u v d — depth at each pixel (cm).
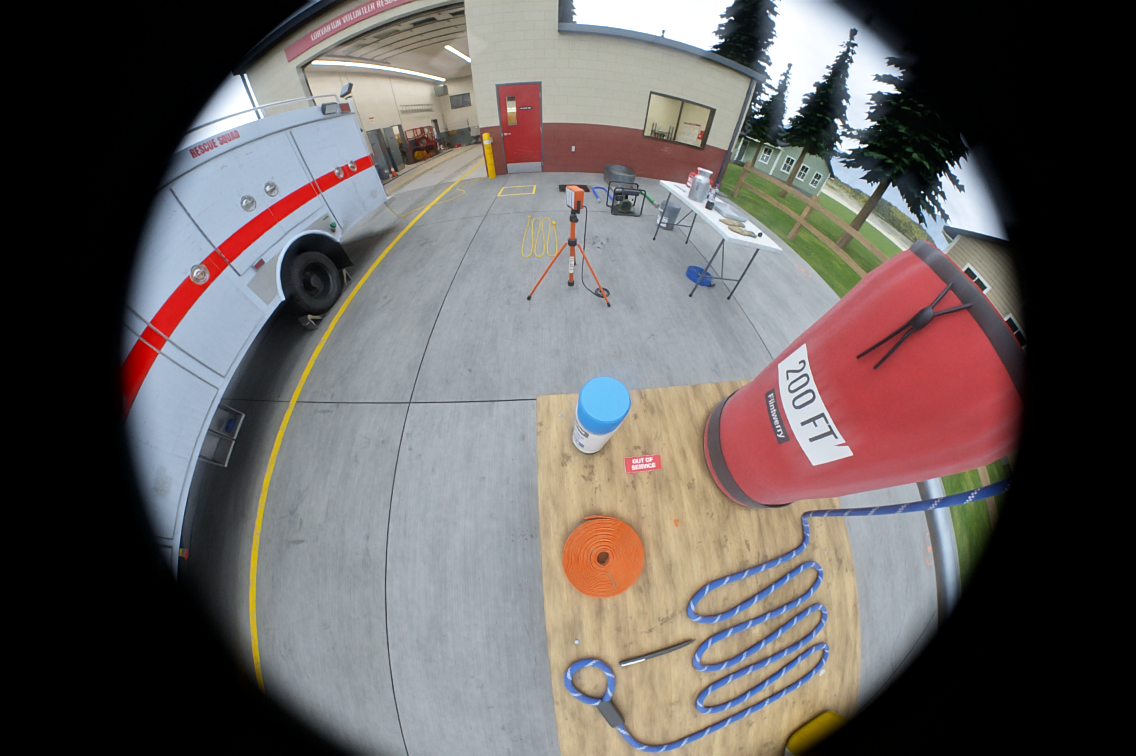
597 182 413.7
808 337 21.6
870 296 12.4
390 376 141.9
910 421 8.3
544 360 154.2
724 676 16.5
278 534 68.2
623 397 26.0
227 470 75.4
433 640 60.6
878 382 11.2
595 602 26.8
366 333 163.8
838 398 15.3
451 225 278.5
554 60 244.5
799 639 17.3
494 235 254.7
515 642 66.0
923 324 6.7
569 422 44.2
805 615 19.5
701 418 45.2
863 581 58.9
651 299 194.2
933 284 6.0
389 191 465.8
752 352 166.8
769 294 219.0
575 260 206.9
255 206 69.8
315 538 75.6
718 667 17.4
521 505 105.0
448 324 170.2
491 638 66.0
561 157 434.5
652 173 471.8
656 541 32.4
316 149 105.0
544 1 135.9
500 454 119.1
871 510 14.6
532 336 165.4
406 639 57.7
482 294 190.5
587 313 180.3
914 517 69.6
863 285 13.7
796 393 20.9
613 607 26.3
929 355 6.6
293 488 88.0
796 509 33.1
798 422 20.2
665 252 245.5
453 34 255.6
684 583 27.9
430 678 47.2
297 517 78.8
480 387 141.1
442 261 222.8
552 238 250.0
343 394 130.9
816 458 18.0
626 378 148.8
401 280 205.2
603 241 250.2
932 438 6.4
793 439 20.9
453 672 51.9
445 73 604.1
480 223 277.7
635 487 37.7
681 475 38.8
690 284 212.1
